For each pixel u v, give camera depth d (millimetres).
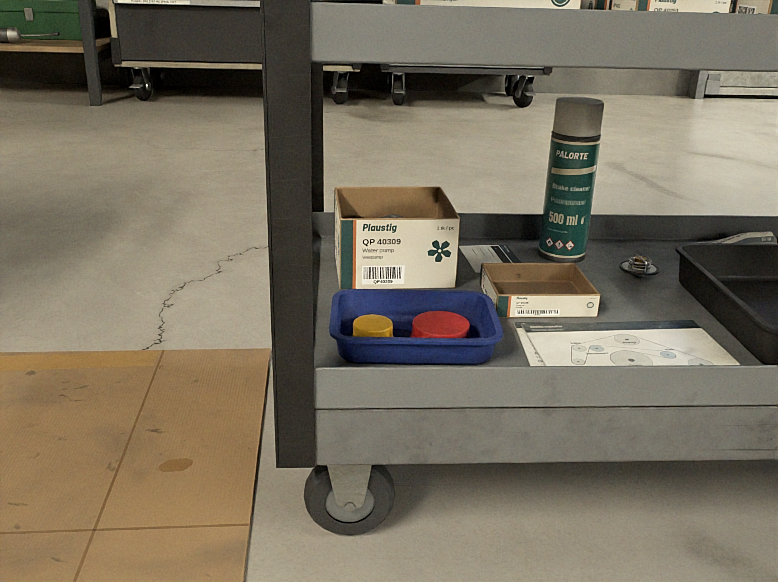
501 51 625
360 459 769
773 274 1064
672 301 993
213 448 1005
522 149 2649
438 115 3170
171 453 992
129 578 794
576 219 1082
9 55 3558
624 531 888
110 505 897
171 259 1623
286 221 666
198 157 2421
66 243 1692
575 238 1093
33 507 890
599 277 1061
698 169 2462
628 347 864
